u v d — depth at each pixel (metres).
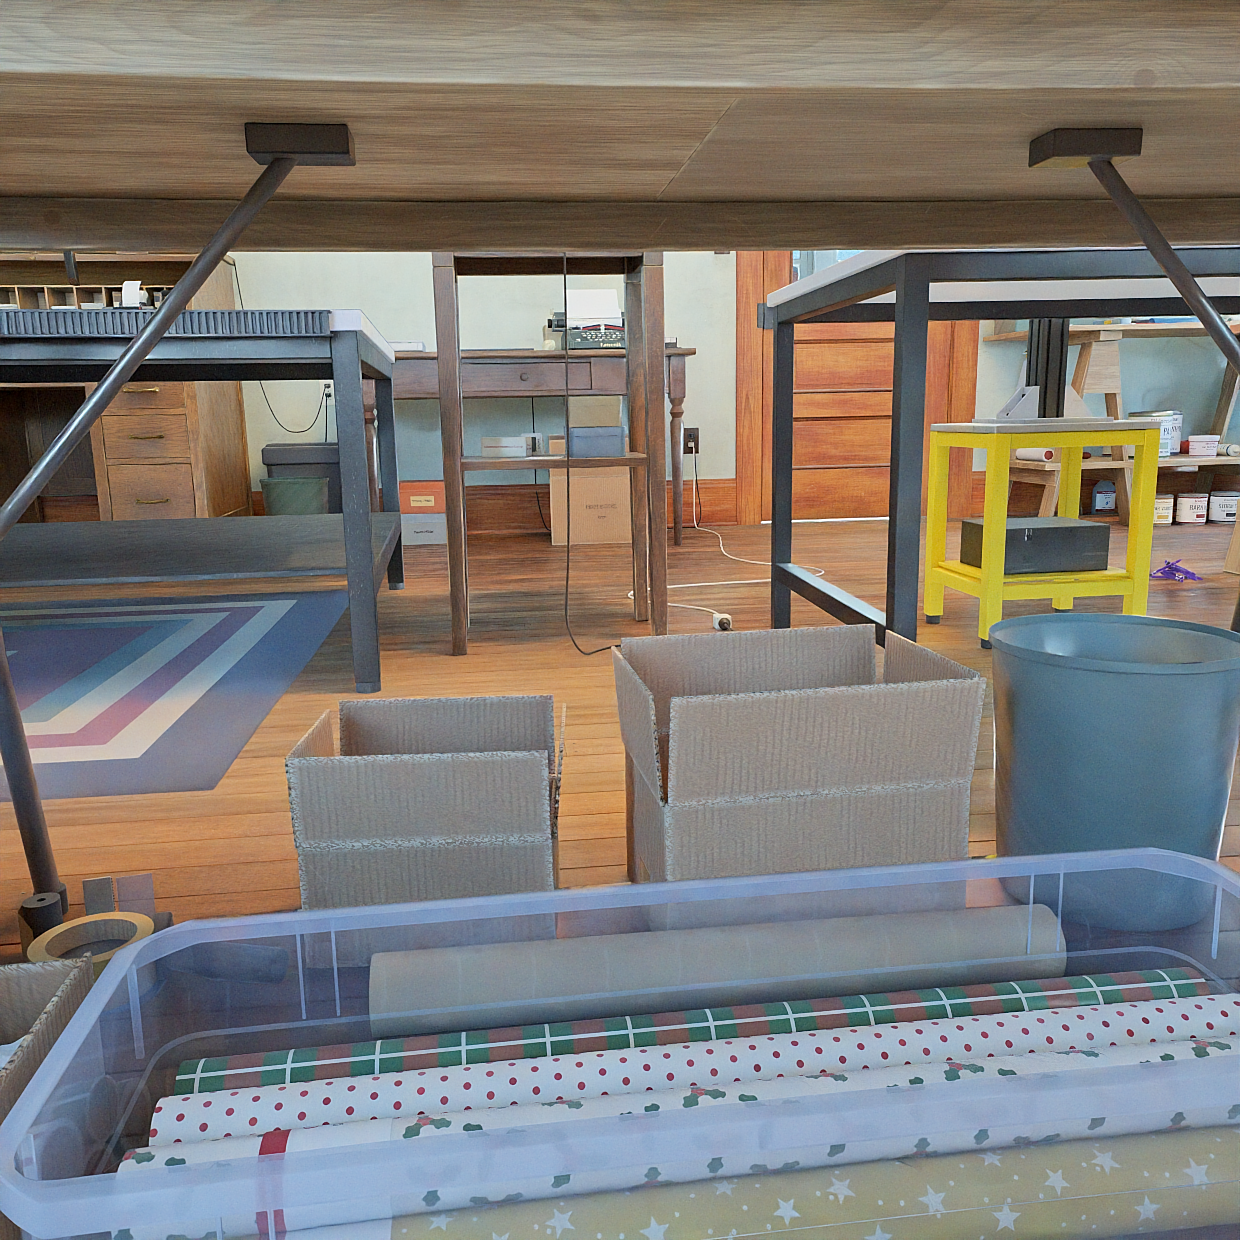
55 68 0.497
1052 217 1.105
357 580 2.007
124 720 1.887
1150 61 0.554
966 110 0.757
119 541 2.560
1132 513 2.322
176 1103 0.698
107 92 0.678
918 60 0.541
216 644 2.498
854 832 1.026
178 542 2.518
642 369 2.578
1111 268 1.405
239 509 4.318
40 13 0.492
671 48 0.526
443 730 1.193
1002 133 0.824
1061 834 1.085
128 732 1.814
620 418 2.366
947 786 1.033
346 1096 0.703
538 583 3.317
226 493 4.134
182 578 2.004
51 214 0.996
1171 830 1.050
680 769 0.972
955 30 0.540
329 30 0.507
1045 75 0.550
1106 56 0.551
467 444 4.642
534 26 0.517
